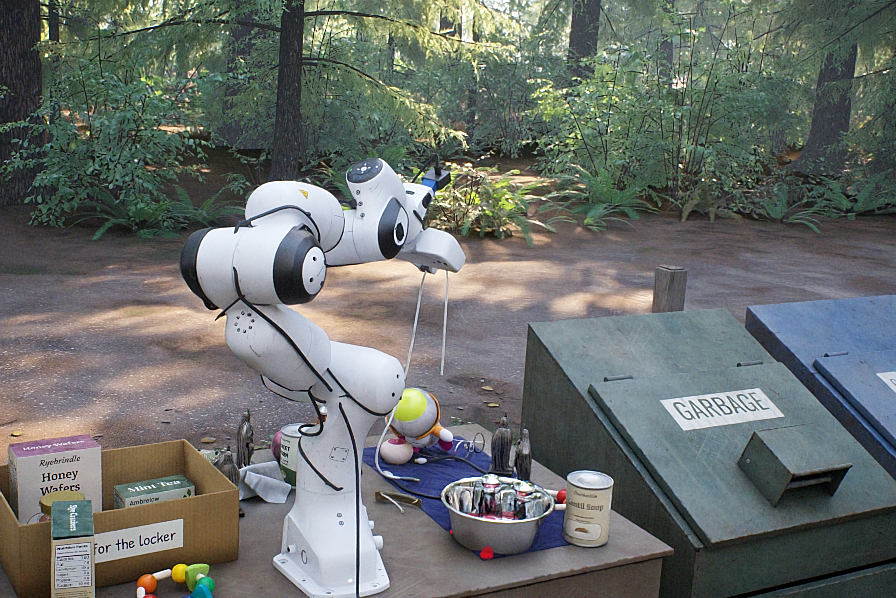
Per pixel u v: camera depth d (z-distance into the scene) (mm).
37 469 1916
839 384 2818
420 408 2383
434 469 2423
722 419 2564
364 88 12142
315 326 1765
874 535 2486
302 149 15942
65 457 1937
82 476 1960
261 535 2061
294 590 1865
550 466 2679
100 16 16513
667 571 2316
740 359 2834
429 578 1934
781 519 2331
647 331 2832
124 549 1843
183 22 12094
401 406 2381
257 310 1621
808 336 3009
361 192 1979
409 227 2082
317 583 1865
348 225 1979
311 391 1874
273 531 2080
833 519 2380
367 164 2003
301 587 1866
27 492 1915
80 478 1959
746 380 2719
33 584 1774
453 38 13011
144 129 10404
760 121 16594
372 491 2290
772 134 22350
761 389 2704
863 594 2474
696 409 2570
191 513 1894
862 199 14324
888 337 3112
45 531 1766
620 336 2783
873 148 15928
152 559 1874
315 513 1903
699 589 2262
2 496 1847
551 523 2184
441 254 2105
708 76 13307
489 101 19411
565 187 14627
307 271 1591
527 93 19159
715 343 2866
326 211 1735
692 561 2245
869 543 2484
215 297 1648
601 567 2030
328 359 1778
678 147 13776
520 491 2056
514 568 1989
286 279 1580
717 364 2789
